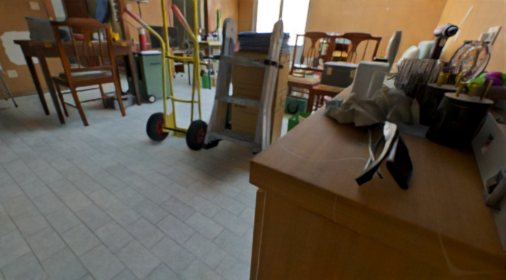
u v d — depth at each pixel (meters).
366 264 0.217
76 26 1.853
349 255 0.224
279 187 0.241
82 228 1.074
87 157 1.658
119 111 2.599
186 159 1.691
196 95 3.392
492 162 0.229
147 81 2.795
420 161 0.266
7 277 0.853
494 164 0.223
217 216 1.180
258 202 0.291
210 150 1.835
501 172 0.180
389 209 0.188
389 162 0.208
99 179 1.425
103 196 1.283
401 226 0.181
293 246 0.265
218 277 0.887
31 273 0.870
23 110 2.497
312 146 0.290
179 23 7.374
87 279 0.859
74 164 1.567
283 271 0.292
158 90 2.962
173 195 1.316
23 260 0.917
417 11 4.027
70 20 1.812
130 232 1.065
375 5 4.335
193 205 1.247
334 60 5.045
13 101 2.551
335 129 0.347
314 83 2.409
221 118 1.768
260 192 0.284
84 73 2.194
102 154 1.706
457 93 0.294
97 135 2.001
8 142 1.815
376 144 0.278
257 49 1.709
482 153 0.265
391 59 0.953
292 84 2.479
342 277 0.239
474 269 0.162
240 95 1.852
